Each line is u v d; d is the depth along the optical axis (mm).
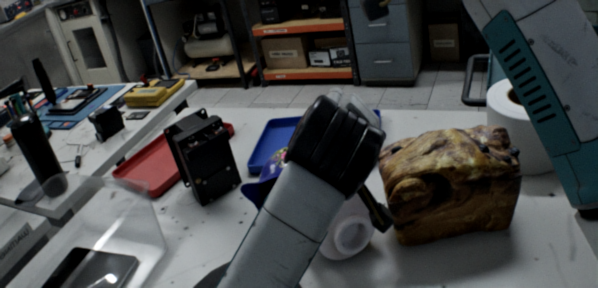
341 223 642
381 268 652
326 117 390
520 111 710
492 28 313
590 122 271
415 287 609
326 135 386
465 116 932
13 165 1286
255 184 747
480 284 585
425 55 3185
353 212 649
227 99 3279
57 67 3921
